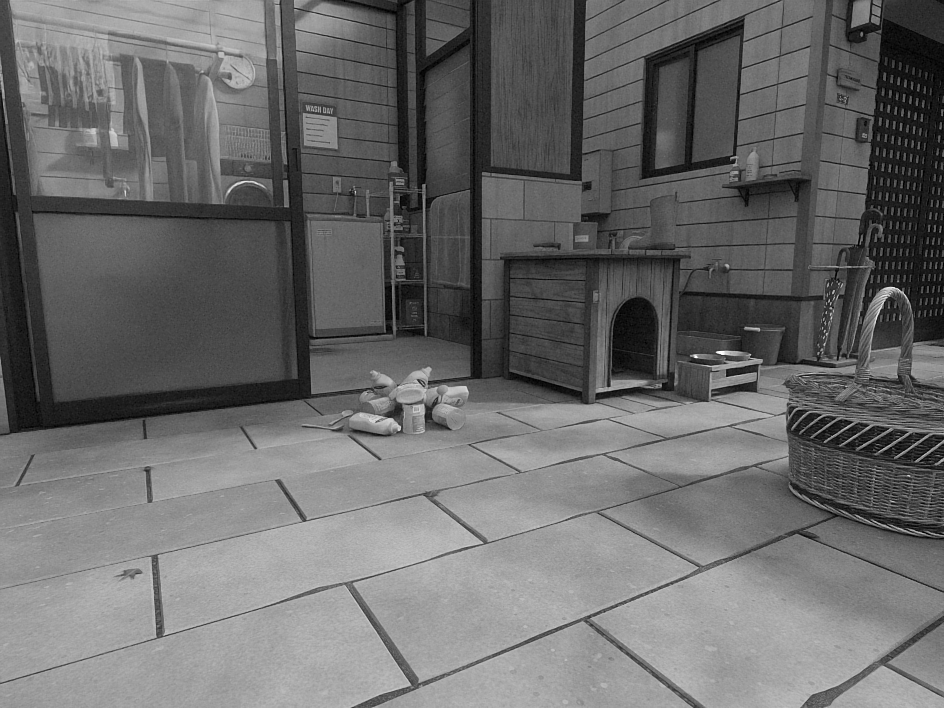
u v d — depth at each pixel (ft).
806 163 10.492
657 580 3.428
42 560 3.680
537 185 9.672
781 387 8.854
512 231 9.533
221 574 3.513
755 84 11.227
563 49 9.595
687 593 3.298
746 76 11.375
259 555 3.743
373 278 14.345
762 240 11.344
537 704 2.463
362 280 14.206
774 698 2.497
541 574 3.498
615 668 2.682
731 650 2.809
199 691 2.538
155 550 3.807
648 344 8.916
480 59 8.848
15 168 6.216
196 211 7.156
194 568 3.584
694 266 12.766
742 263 11.755
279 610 3.134
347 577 3.475
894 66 11.686
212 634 2.930
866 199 11.735
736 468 5.306
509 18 9.007
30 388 6.620
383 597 3.261
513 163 9.377
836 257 11.195
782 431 6.523
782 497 4.657
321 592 3.306
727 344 11.246
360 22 15.202
